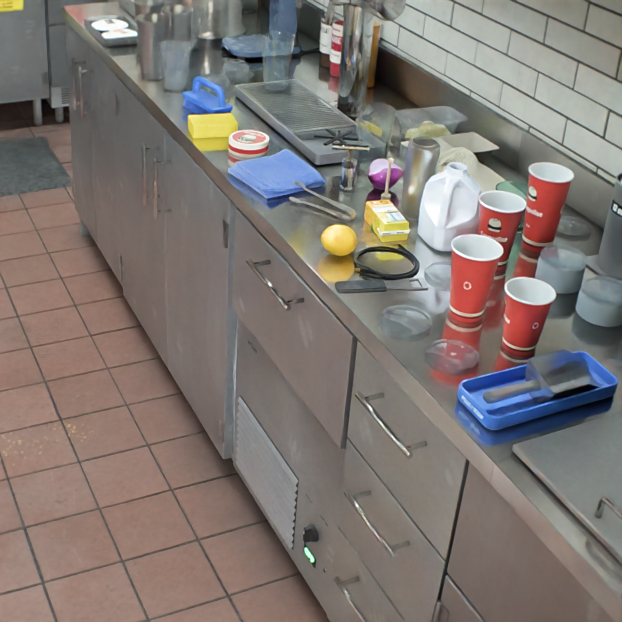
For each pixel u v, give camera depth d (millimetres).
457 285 1690
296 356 1995
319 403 1933
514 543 1401
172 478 2657
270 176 2141
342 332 1779
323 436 1984
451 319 1727
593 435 1448
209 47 2983
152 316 2951
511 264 1914
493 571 1467
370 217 2002
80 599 2275
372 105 2627
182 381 2787
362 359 1733
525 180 2268
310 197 2112
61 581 2318
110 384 2998
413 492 1651
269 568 2403
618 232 1847
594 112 2059
